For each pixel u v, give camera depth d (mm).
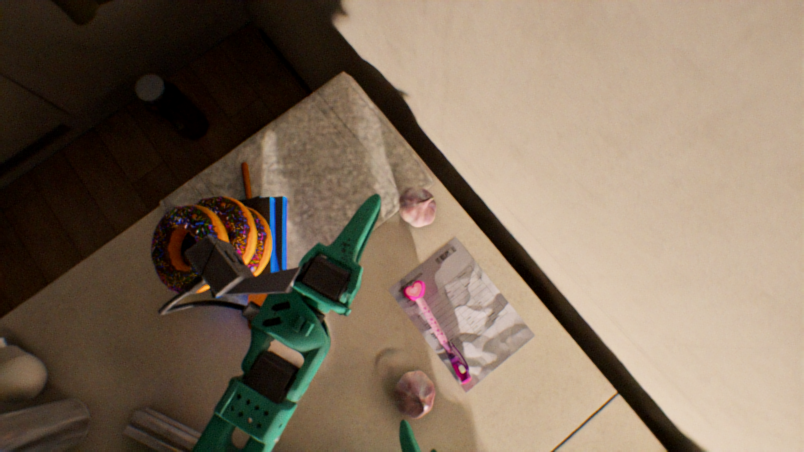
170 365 624
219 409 337
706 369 433
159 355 627
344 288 341
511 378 615
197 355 626
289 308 356
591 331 653
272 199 613
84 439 605
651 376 568
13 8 1000
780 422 384
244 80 1520
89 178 1455
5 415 514
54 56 1149
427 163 815
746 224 271
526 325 629
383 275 646
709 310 364
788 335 304
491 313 633
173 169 1459
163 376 621
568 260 549
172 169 1459
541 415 605
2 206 1439
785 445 402
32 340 633
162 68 1477
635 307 476
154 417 590
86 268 653
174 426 595
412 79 595
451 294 639
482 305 635
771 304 298
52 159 1470
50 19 1070
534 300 636
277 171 675
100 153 1472
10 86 1138
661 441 718
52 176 1458
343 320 634
